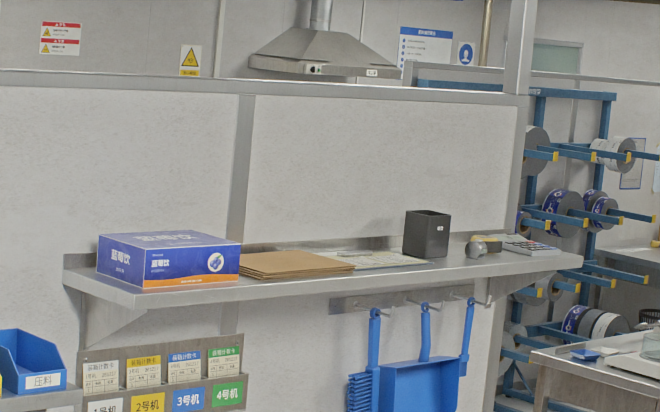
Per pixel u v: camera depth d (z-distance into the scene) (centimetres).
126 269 249.3
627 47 1002.6
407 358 331.1
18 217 248.1
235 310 289.4
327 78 988.3
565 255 332.3
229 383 287.8
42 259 253.3
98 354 265.6
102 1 841.9
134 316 249.9
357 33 1001.7
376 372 312.1
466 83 663.8
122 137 261.6
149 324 273.9
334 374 314.1
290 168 293.7
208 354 285.3
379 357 323.9
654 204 817.4
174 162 271.5
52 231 253.9
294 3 953.8
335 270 278.1
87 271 256.5
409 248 311.4
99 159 258.7
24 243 249.9
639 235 811.3
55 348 240.4
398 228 320.9
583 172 759.4
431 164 325.2
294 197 296.0
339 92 299.9
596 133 762.1
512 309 731.3
